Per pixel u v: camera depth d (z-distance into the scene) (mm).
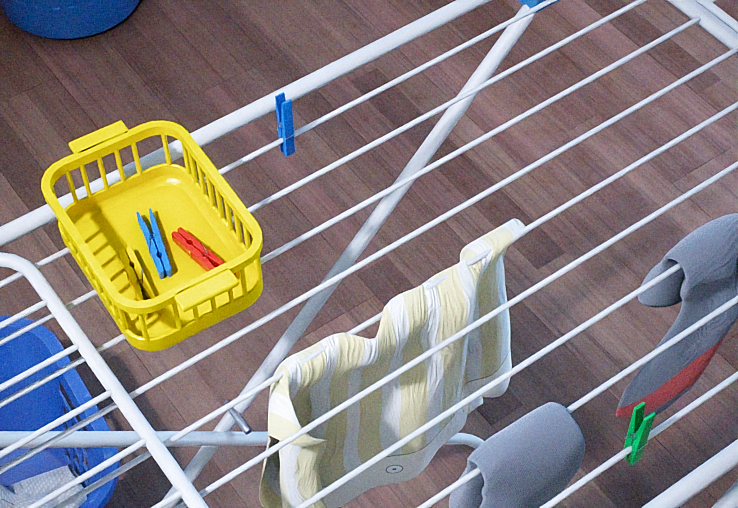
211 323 1091
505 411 2086
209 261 1123
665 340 1208
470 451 2042
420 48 2592
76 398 1811
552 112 2485
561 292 2229
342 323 2190
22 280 2245
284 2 2673
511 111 2487
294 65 2563
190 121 2472
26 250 2284
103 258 1137
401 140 2442
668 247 2288
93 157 1126
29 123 2467
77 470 2024
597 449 2045
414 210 2339
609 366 2138
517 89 2523
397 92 2518
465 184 2376
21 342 1900
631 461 1038
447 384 1214
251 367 2137
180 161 2410
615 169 2398
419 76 2545
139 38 2608
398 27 2629
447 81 2536
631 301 2217
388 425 1235
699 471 1014
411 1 2675
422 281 2243
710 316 1105
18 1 2537
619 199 2354
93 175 2389
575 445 1042
